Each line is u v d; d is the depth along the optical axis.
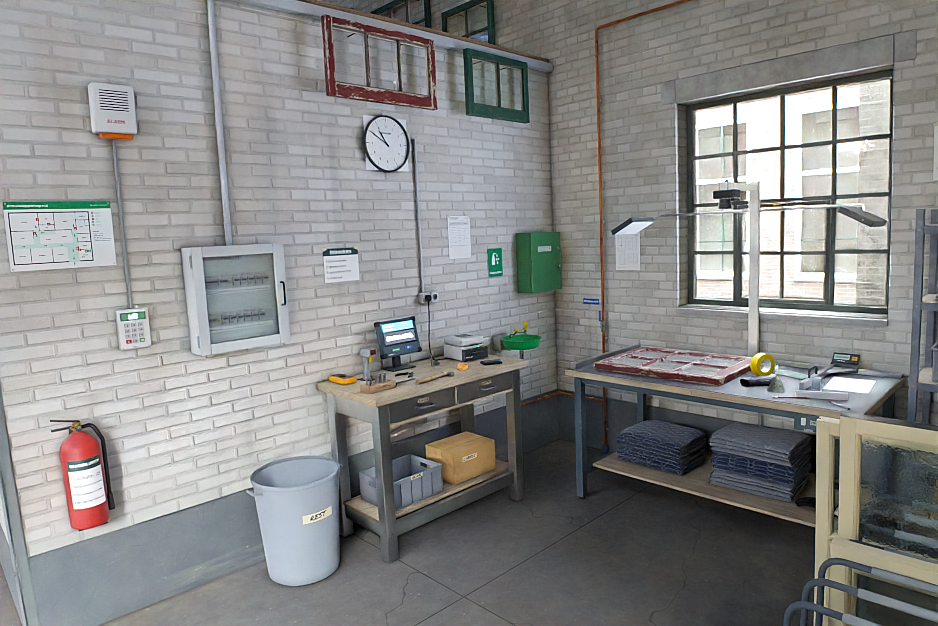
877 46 3.266
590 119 4.659
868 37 3.291
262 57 3.252
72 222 2.682
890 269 3.357
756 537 3.412
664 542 3.419
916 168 3.210
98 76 2.721
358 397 3.277
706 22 3.931
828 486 2.262
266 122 3.291
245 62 3.191
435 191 4.151
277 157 3.349
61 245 2.657
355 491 3.830
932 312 3.197
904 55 3.180
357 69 3.666
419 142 4.031
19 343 2.570
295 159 3.425
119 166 2.806
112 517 2.865
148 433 2.964
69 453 2.598
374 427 3.272
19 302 2.563
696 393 3.308
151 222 2.919
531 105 4.777
